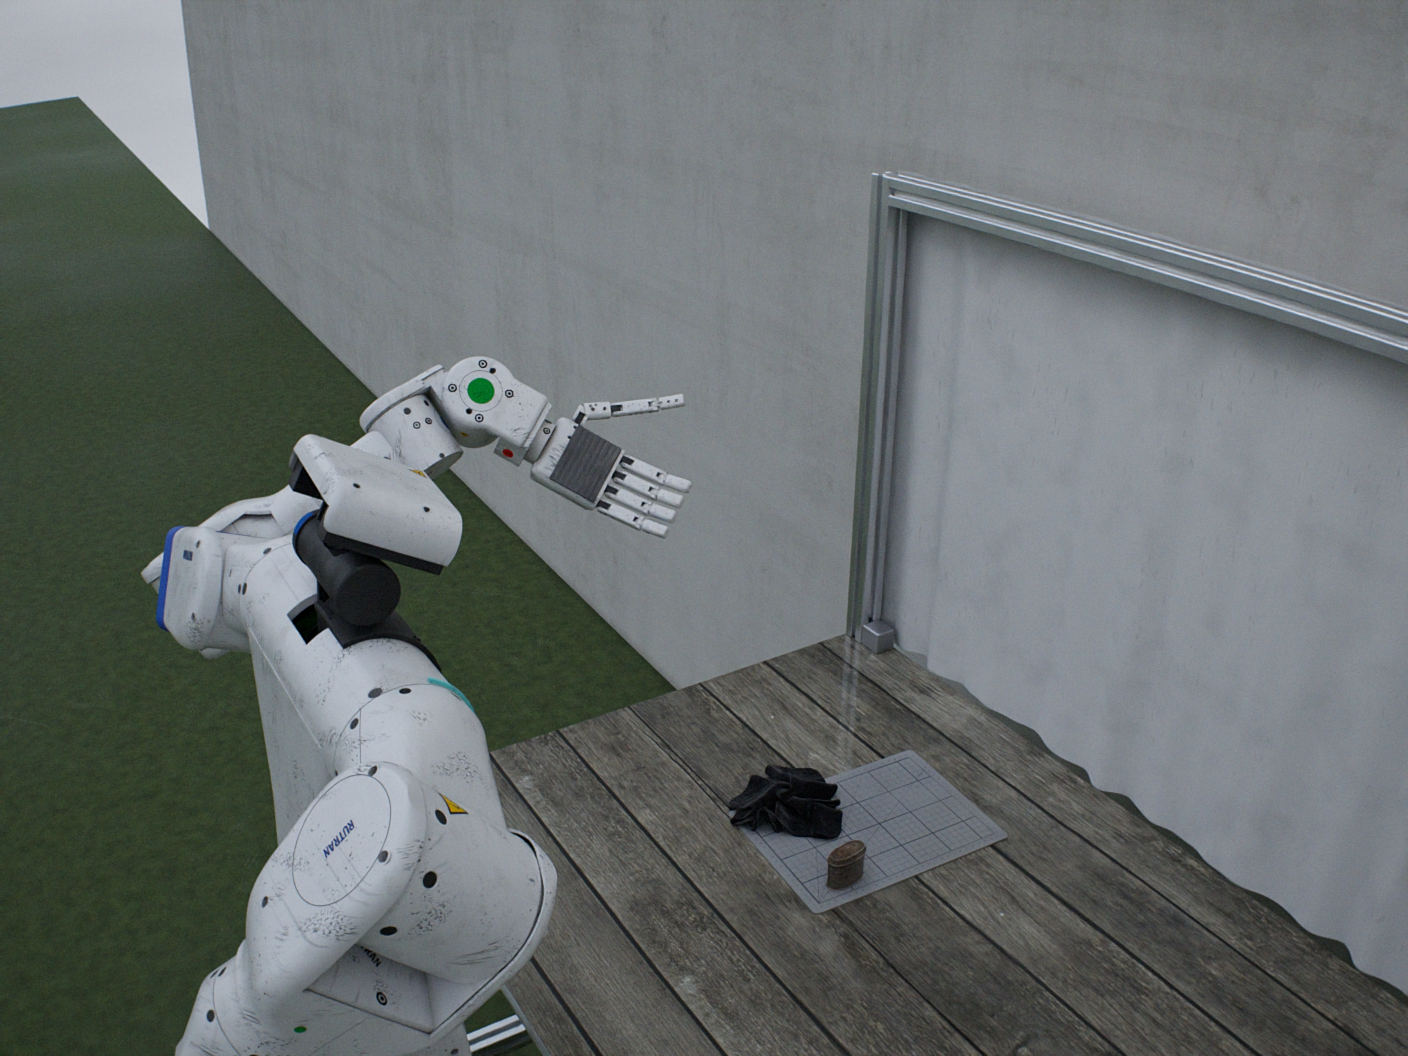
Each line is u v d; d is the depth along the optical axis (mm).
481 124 3502
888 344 1781
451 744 765
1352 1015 1257
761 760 1713
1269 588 1334
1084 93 1597
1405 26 1176
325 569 836
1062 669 1668
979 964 1359
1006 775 1675
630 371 3023
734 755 1723
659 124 2611
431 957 700
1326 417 1215
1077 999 1306
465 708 797
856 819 1592
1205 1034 1250
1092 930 1402
